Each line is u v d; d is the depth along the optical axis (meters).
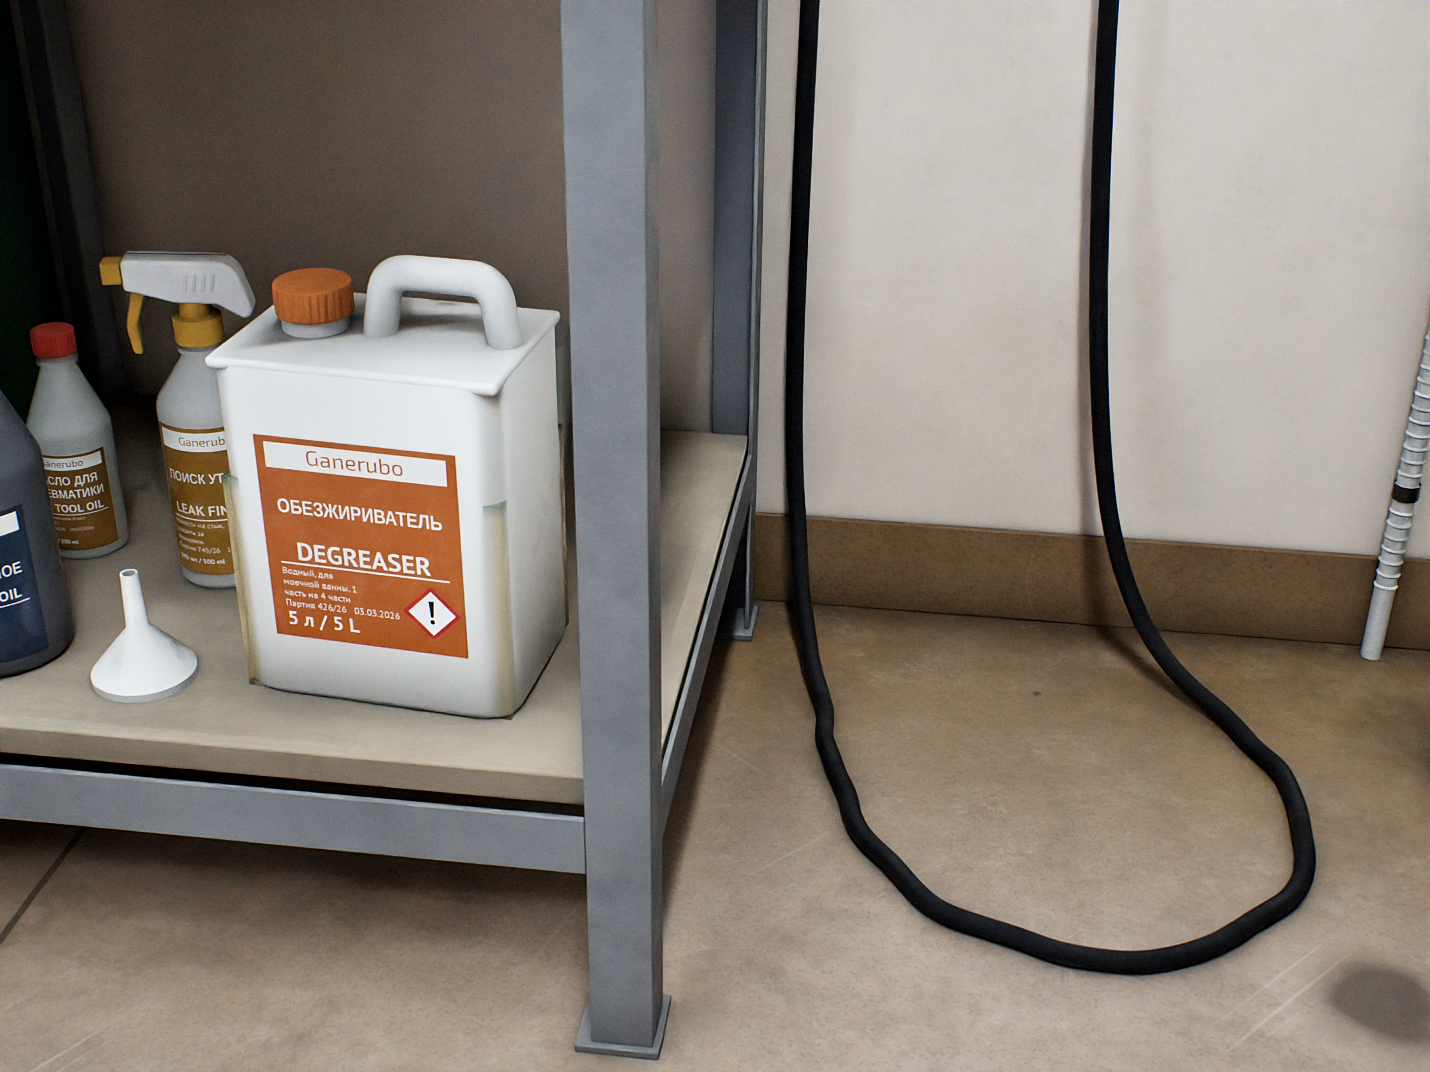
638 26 0.808
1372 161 1.366
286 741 1.091
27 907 1.223
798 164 1.384
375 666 1.111
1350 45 1.329
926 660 1.526
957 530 1.556
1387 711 1.462
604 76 0.821
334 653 1.114
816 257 1.464
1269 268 1.416
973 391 1.500
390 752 1.082
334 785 1.355
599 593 0.952
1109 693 1.482
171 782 1.055
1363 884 1.260
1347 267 1.407
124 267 1.165
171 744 1.092
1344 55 1.333
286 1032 1.119
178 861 1.271
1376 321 1.424
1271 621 1.556
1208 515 1.523
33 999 1.143
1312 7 1.320
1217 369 1.461
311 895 1.238
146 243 1.542
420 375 1.013
